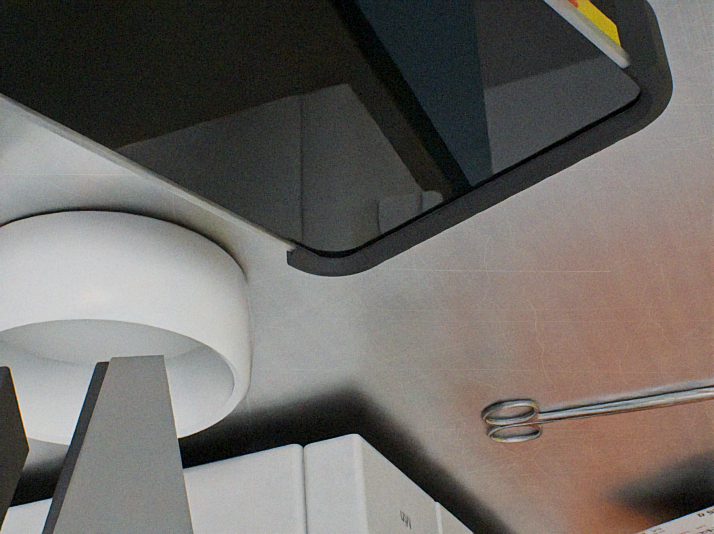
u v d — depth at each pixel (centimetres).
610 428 62.7
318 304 49.4
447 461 65.1
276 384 55.5
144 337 49.4
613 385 58.1
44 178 40.7
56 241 41.4
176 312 41.5
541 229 45.5
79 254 41.1
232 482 58.4
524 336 53.0
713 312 52.3
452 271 47.8
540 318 51.7
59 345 49.6
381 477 58.4
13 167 40.1
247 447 61.7
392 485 59.6
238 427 59.4
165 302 41.3
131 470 12.4
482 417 59.7
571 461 66.4
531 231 45.6
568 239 46.3
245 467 58.5
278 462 57.9
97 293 40.5
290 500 56.6
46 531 11.8
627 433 63.5
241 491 58.0
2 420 14.2
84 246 41.3
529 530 76.3
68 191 41.5
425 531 62.5
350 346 52.7
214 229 44.1
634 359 55.8
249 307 45.8
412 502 61.8
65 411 49.8
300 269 39.8
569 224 45.4
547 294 49.9
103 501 11.9
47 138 38.9
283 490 57.0
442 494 69.4
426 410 59.1
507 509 72.5
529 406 58.7
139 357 14.5
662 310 51.8
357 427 60.3
